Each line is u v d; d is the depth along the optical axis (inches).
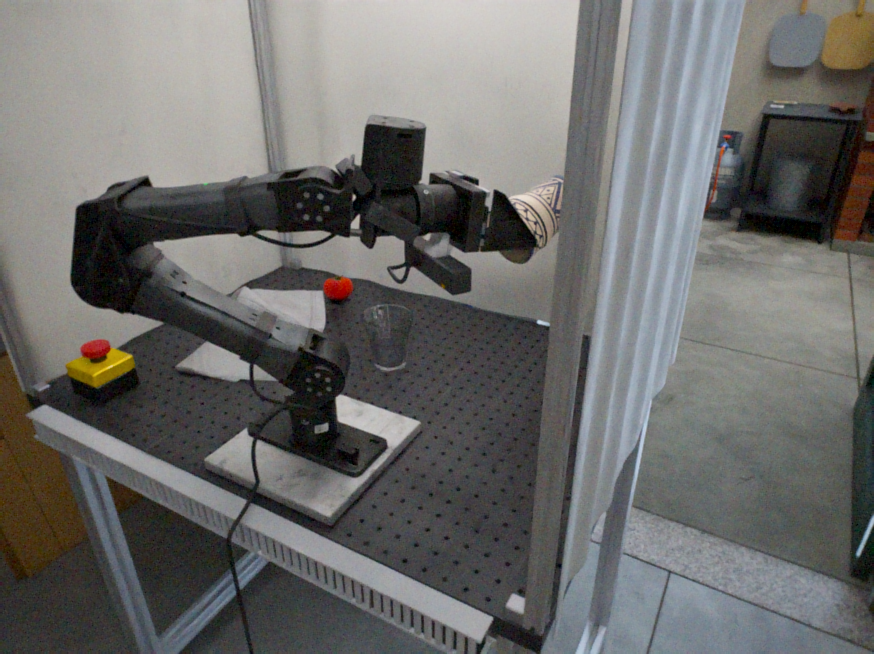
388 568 26.09
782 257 151.23
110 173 39.64
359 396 37.29
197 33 42.78
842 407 95.22
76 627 61.84
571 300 16.85
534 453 32.56
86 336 40.36
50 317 38.01
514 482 30.59
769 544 71.18
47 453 68.12
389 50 42.96
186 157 44.44
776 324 119.77
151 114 41.23
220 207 25.64
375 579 25.60
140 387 38.20
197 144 44.75
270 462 31.00
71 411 35.97
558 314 17.22
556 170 40.79
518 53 38.76
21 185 34.90
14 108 33.73
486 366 40.35
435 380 39.01
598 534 72.56
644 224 21.78
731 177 170.70
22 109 34.09
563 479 20.22
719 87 30.39
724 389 99.70
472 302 48.29
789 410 94.55
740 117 177.75
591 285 42.81
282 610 63.54
